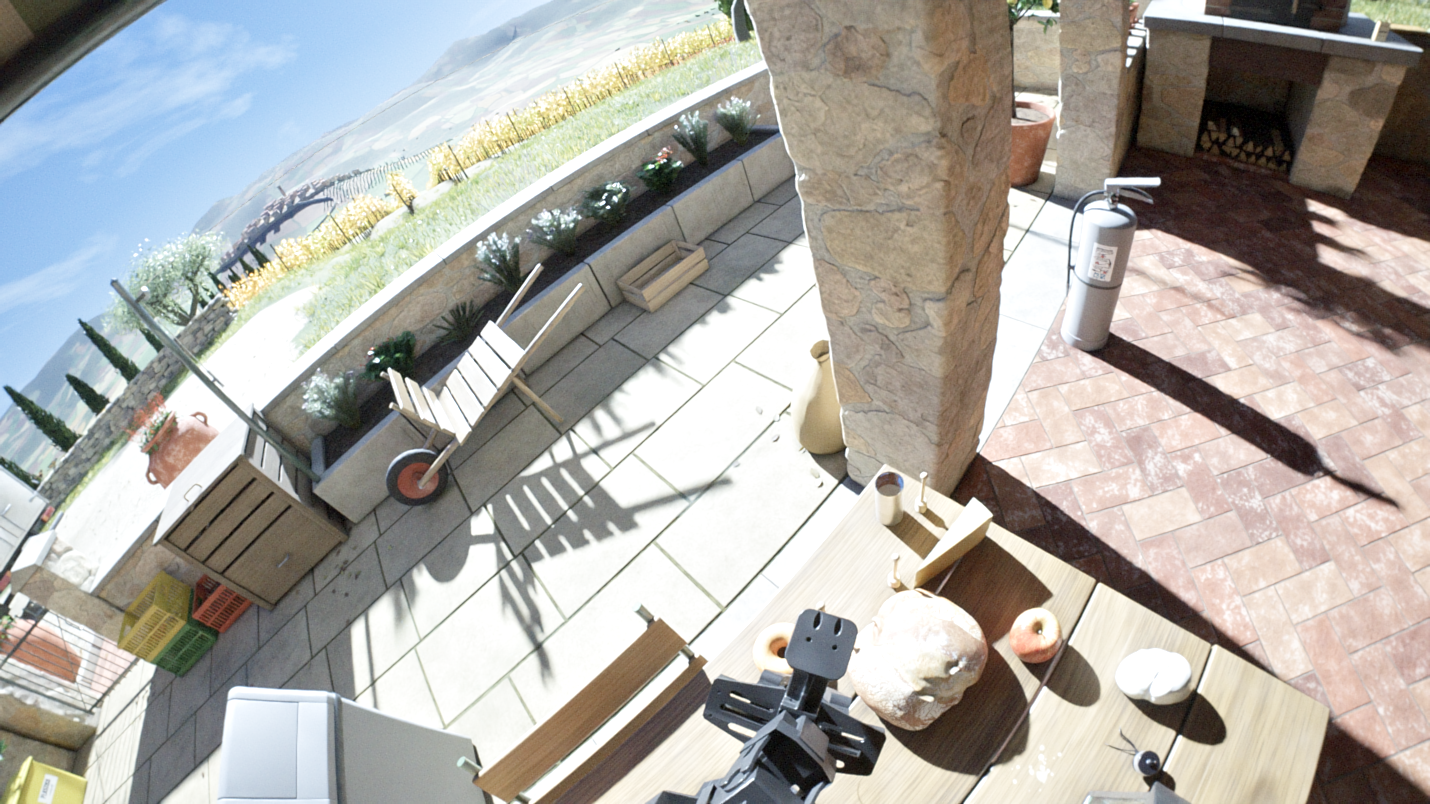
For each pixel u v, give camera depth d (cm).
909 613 58.3
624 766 61.6
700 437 207.6
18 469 2024.0
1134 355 156.0
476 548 202.0
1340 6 107.7
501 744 134.3
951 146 65.6
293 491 211.7
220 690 177.0
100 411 3260.3
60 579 151.5
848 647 30.8
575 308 289.8
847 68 66.9
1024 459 148.1
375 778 89.6
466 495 229.1
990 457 154.1
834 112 75.1
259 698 82.6
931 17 51.5
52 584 147.9
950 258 78.7
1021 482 143.1
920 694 50.9
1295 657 66.9
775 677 38.1
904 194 76.3
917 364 103.0
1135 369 151.7
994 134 75.5
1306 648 66.4
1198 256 173.5
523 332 272.9
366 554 221.4
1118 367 155.6
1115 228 128.7
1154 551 108.1
